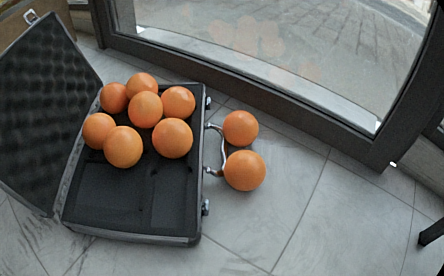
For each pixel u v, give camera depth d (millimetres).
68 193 385
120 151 382
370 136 440
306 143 535
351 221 403
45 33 380
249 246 382
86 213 369
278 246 381
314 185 462
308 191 453
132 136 400
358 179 468
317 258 360
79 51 494
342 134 472
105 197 403
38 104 359
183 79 684
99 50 835
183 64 638
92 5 670
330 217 413
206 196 447
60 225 378
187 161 467
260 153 515
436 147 378
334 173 480
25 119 319
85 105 511
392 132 379
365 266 334
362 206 423
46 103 386
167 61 669
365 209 418
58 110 424
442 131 354
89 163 451
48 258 325
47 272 304
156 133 424
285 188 459
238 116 478
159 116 473
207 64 593
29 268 296
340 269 339
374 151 437
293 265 355
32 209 302
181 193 421
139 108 444
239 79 557
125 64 748
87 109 511
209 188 458
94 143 424
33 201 303
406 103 322
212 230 402
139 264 351
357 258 349
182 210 399
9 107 283
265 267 356
